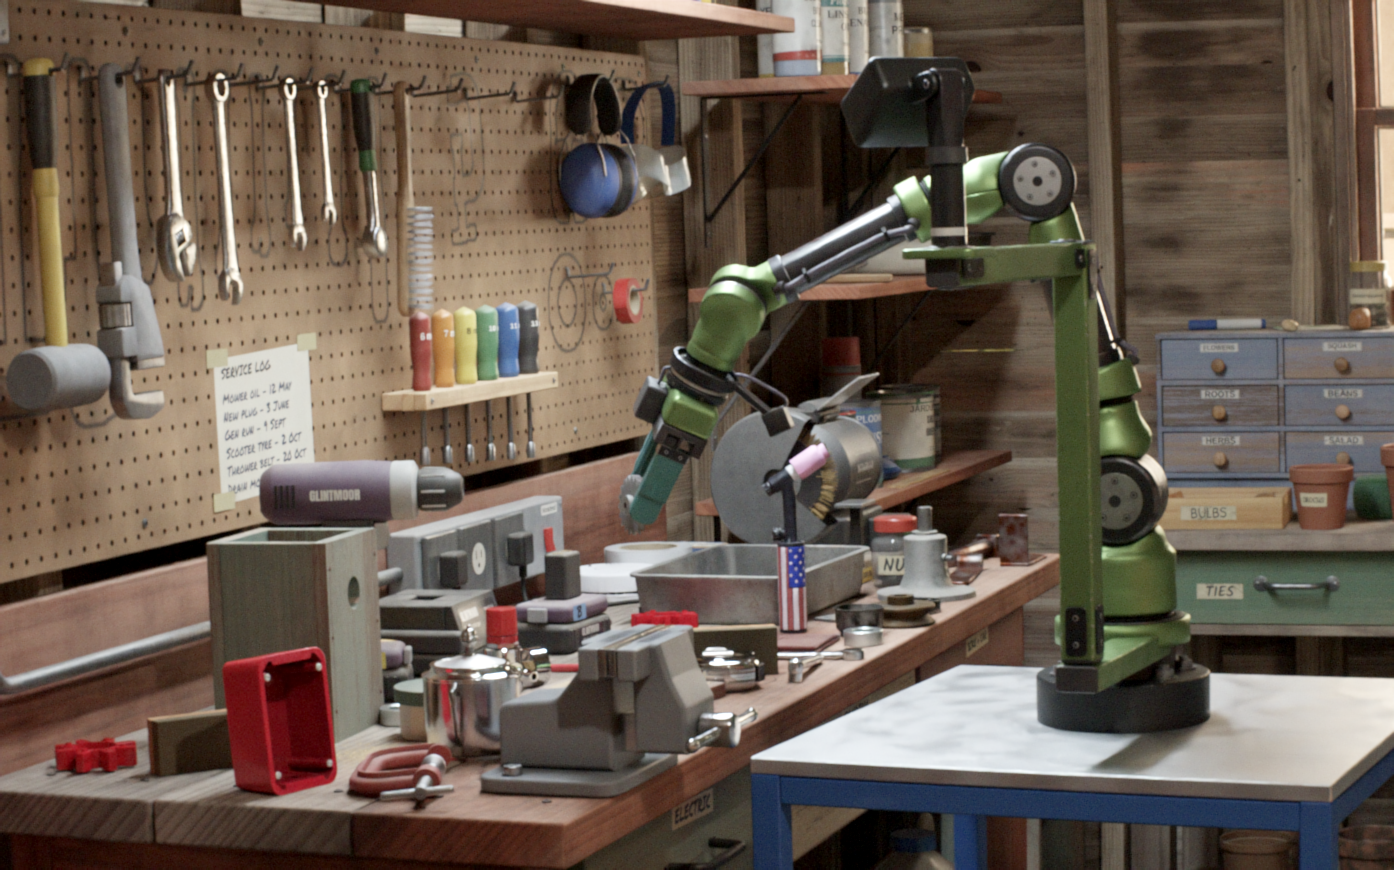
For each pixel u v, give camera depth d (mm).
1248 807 2474
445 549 3395
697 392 2800
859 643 3228
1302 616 4550
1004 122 5263
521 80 3720
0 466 2601
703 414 2791
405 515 2949
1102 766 2566
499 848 2359
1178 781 2498
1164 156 5171
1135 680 2746
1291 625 4558
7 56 2607
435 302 3478
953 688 3018
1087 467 2557
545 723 2489
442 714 2611
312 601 2714
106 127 2702
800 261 2780
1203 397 4855
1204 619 4605
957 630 3482
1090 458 2557
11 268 2618
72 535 2716
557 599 3286
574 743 2481
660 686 2452
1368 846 4634
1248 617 4580
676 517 4586
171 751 2580
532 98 3688
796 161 4966
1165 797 2507
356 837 2404
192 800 2466
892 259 4754
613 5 3442
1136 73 5171
